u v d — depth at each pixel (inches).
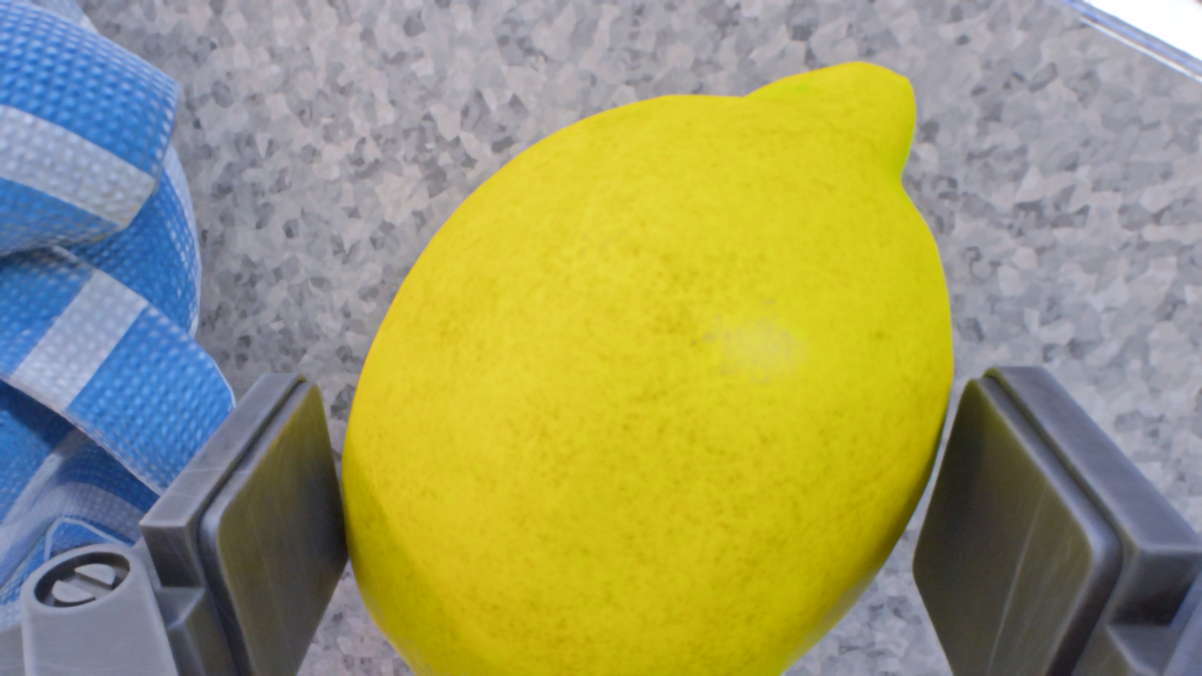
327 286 6.38
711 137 3.51
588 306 3.39
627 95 5.50
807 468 3.45
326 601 4.79
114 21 6.20
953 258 5.30
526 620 3.81
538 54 5.56
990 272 5.28
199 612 3.48
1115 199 5.01
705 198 3.37
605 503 3.51
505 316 3.59
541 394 3.48
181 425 5.51
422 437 3.87
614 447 3.42
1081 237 5.11
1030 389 3.63
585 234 3.46
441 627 4.12
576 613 3.74
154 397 5.45
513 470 3.57
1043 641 3.16
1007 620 3.46
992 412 3.67
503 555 3.70
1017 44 4.92
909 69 5.08
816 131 3.61
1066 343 5.28
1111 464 3.12
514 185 3.82
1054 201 5.09
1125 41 4.80
